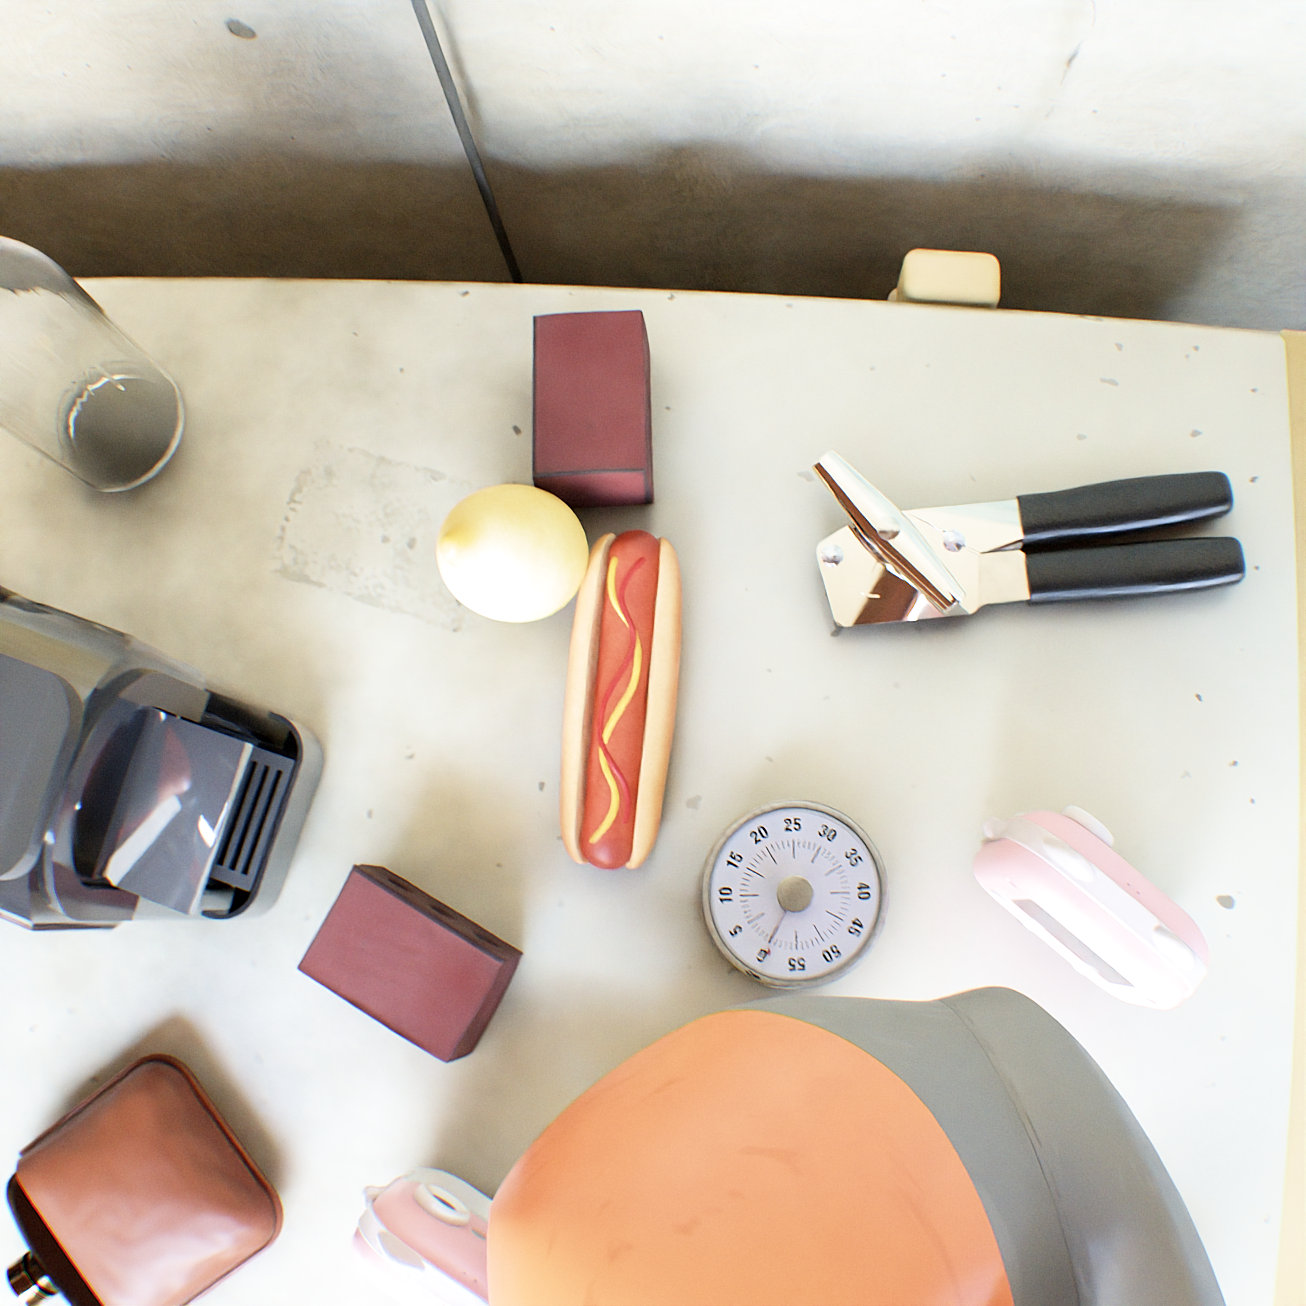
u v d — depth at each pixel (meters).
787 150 0.752
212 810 0.447
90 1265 0.552
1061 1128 0.297
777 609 0.631
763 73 0.679
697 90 0.699
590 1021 0.598
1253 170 0.721
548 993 0.601
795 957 0.576
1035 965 0.595
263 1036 0.601
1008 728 0.616
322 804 0.621
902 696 0.621
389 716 0.628
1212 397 0.644
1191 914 0.596
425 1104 0.593
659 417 0.652
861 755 0.617
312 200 0.840
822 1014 0.321
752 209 0.822
